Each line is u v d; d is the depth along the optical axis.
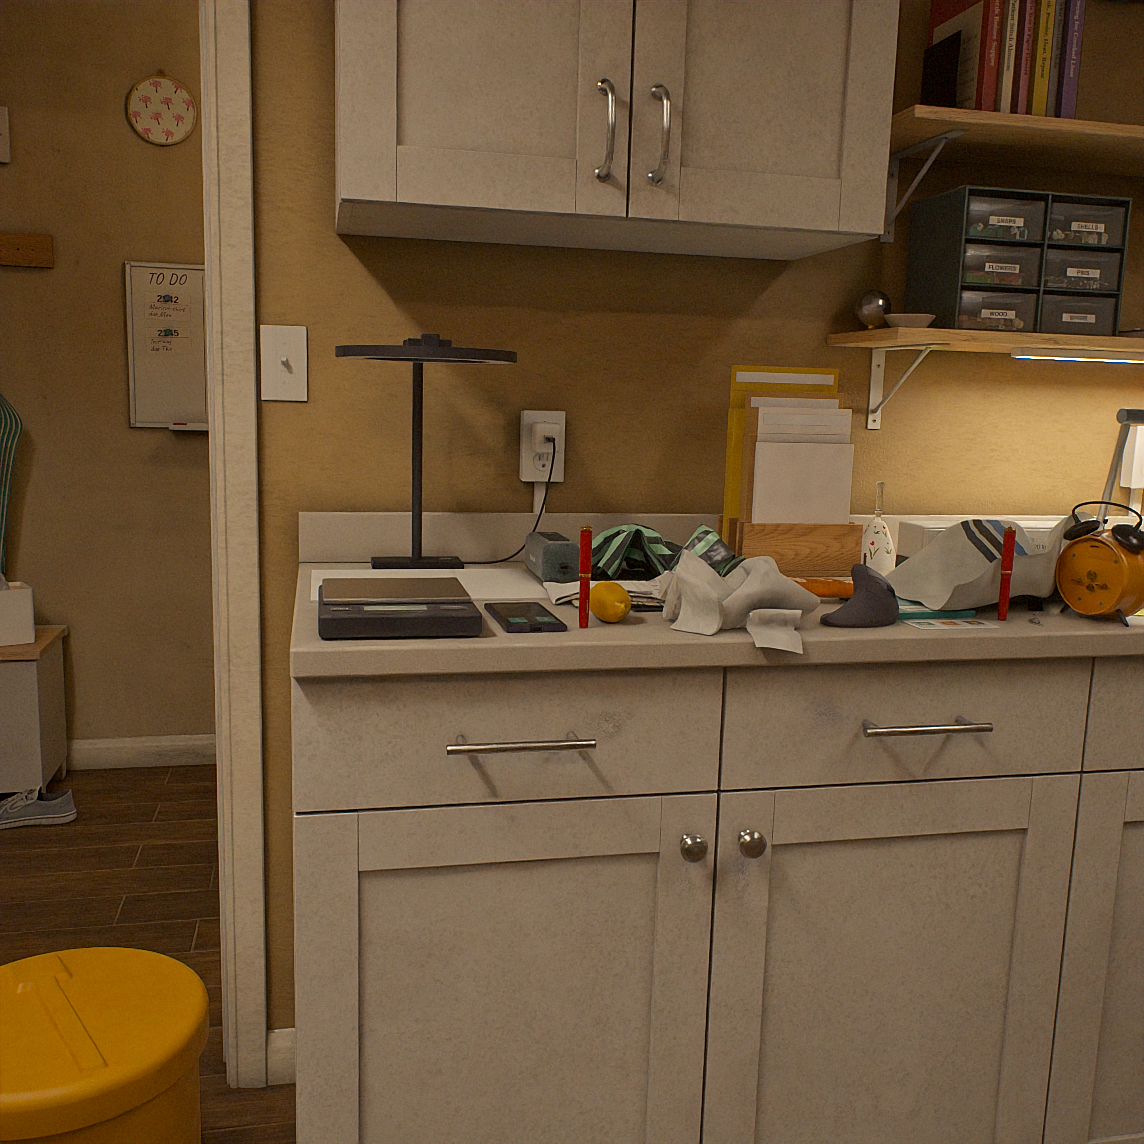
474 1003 1.328
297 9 1.664
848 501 1.771
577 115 1.471
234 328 1.705
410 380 1.788
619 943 1.357
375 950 1.290
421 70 1.423
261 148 1.684
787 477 1.742
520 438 1.840
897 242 1.930
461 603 1.299
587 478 1.878
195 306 3.311
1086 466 2.083
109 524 3.364
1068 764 1.448
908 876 1.432
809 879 1.401
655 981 1.367
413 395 1.701
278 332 1.728
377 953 1.291
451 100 1.437
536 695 1.274
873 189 1.572
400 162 1.429
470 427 1.821
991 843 1.451
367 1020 1.302
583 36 1.453
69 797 3.026
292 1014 1.917
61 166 3.181
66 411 3.288
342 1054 1.293
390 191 1.431
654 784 1.324
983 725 1.361
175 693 3.488
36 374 3.254
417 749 1.254
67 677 3.409
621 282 1.837
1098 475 2.092
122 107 3.190
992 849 1.453
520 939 1.328
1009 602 1.588
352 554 1.775
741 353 1.901
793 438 1.746
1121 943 1.524
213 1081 1.921
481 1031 1.336
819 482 1.755
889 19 1.538
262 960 1.872
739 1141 1.431
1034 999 1.497
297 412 1.758
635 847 1.333
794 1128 1.456
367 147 1.417
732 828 1.356
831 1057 1.451
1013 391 2.025
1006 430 2.035
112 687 3.443
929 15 1.877
